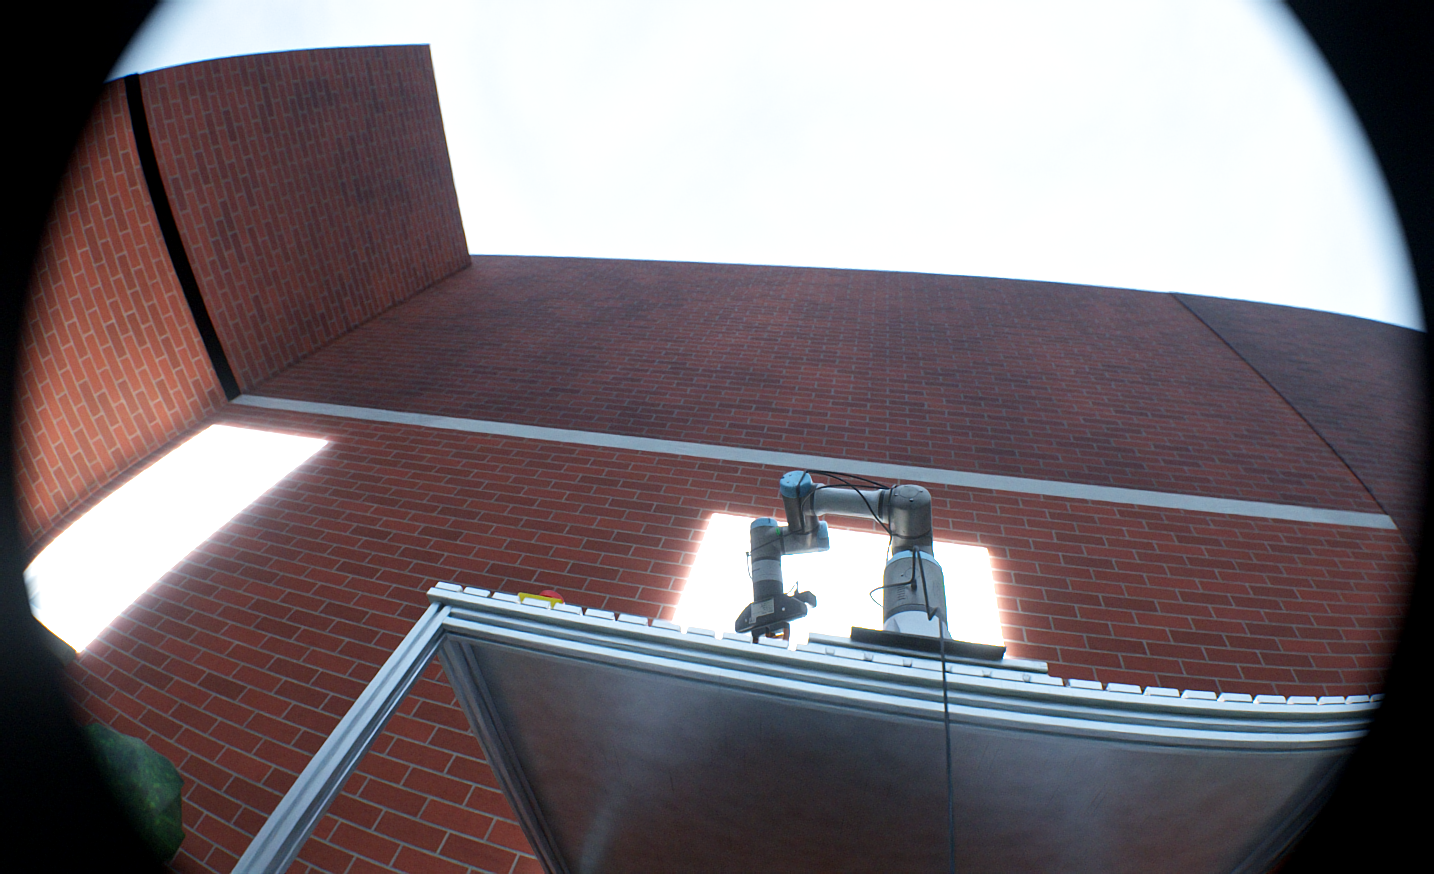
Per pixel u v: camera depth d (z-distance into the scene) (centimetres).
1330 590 224.0
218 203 365.1
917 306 510.2
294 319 440.1
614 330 479.5
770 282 571.9
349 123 463.2
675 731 83.6
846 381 396.1
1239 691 190.1
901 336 456.8
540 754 96.8
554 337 470.2
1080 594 234.0
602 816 104.3
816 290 549.7
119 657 207.9
